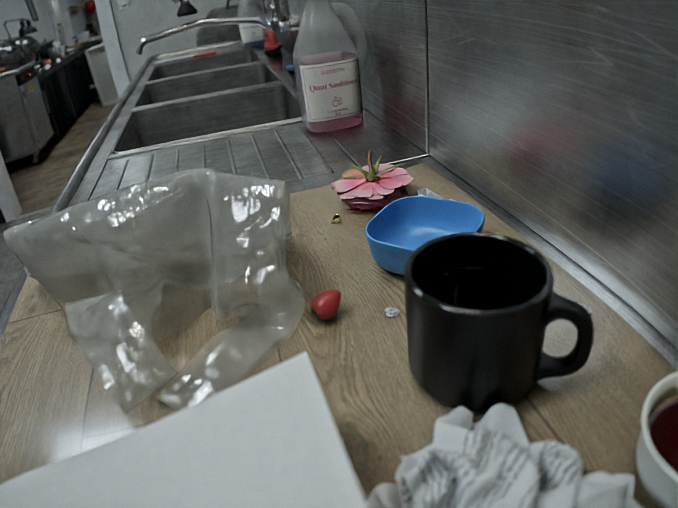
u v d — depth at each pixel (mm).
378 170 589
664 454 205
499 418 274
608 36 309
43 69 4718
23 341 408
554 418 285
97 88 5667
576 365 285
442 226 469
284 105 1260
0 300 2142
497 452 235
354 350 356
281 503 196
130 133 1089
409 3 622
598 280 399
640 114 304
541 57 395
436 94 614
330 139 816
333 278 441
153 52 2789
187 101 1199
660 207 308
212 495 207
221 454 224
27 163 4139
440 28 558
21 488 233
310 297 420
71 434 312
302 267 464
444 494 231
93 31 8994
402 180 554
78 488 226
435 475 243
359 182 562
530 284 302
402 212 477
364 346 359
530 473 205
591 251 397
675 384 228
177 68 1863
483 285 337
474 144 549
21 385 357
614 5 291
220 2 2756
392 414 303
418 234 478
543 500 200
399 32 681
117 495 218
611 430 269
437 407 304
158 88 1521
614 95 324
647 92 290
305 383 245
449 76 568
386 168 559
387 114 818
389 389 321
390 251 401
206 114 1227
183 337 393
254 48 1902
